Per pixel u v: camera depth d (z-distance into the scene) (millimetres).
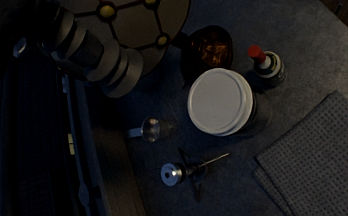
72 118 2659
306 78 261
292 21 279
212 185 342
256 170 288
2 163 441
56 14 53
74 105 2781
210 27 366
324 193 222
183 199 378
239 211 303
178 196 387
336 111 223
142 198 453
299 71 268
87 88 523
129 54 87
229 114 203
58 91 690
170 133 419
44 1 50
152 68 197
